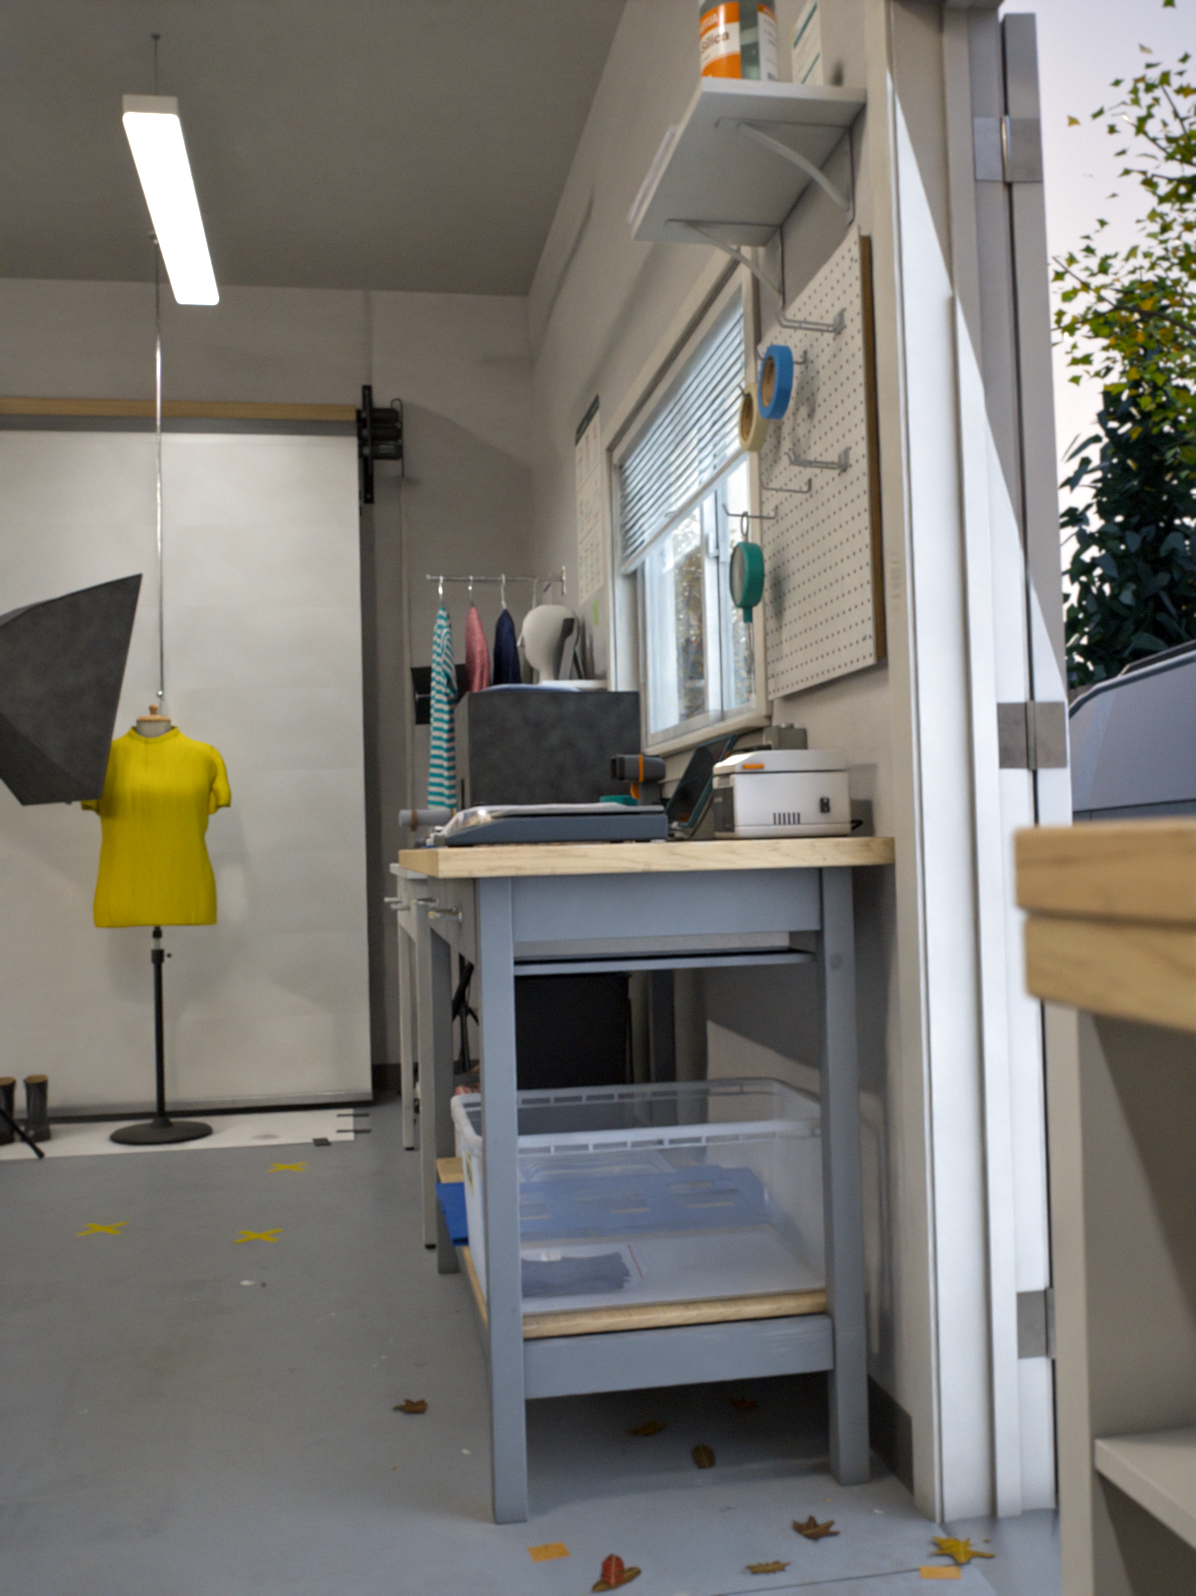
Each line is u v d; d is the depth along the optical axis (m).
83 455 4.939
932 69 1.927
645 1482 2.007
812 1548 1.803
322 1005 5.012
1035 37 1.948
